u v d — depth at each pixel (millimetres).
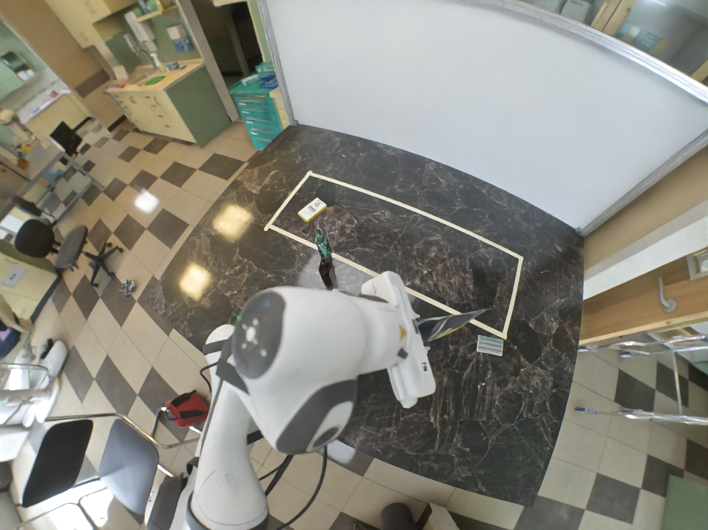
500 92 658
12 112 1254
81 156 2855
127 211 2110
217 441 245
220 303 842
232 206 1019
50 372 1319
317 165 1100
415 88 807
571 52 421
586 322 1095
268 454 1276
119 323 1595
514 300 830
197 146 2461
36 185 2101
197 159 2349
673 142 415
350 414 213
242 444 274
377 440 666
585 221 890
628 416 888
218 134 2524
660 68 307
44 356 1391
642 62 321
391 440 665
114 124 3057
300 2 599
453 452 639
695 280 503
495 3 403
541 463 593
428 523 990
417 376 301
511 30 459
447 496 1150
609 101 461
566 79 492
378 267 888
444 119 881
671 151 436
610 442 1158
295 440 178
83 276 1791
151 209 2086
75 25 1316
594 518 949
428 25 557
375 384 735
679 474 951
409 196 1015
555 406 668
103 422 1254
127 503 725
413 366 304
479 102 736
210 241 950
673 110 359
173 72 1778
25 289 1397
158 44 1668
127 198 2199
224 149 2378
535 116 660
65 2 1061
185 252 933
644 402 1235
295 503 1148
